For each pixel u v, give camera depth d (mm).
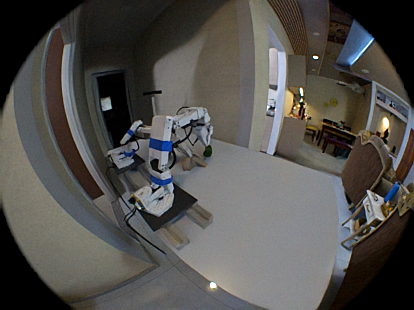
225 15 420
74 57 344
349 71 1055
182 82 1100
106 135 2084
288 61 1252
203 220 281
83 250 201
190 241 259
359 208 507
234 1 274
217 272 181
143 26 916
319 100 2969
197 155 573
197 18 543
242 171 536
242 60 623
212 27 556
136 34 1114
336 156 2051
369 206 362
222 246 244
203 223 273
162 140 255
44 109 138
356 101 1785
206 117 380
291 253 193
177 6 489
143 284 446
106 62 1278
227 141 1070
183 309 299
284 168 543
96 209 434
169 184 318
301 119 1686
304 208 315
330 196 332
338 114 2619
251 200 381
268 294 109
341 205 917
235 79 741
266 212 330
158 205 299
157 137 263
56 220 134
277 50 1081
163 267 622
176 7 505
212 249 238
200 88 992
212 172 536
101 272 254
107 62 1294
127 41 1253
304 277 117
